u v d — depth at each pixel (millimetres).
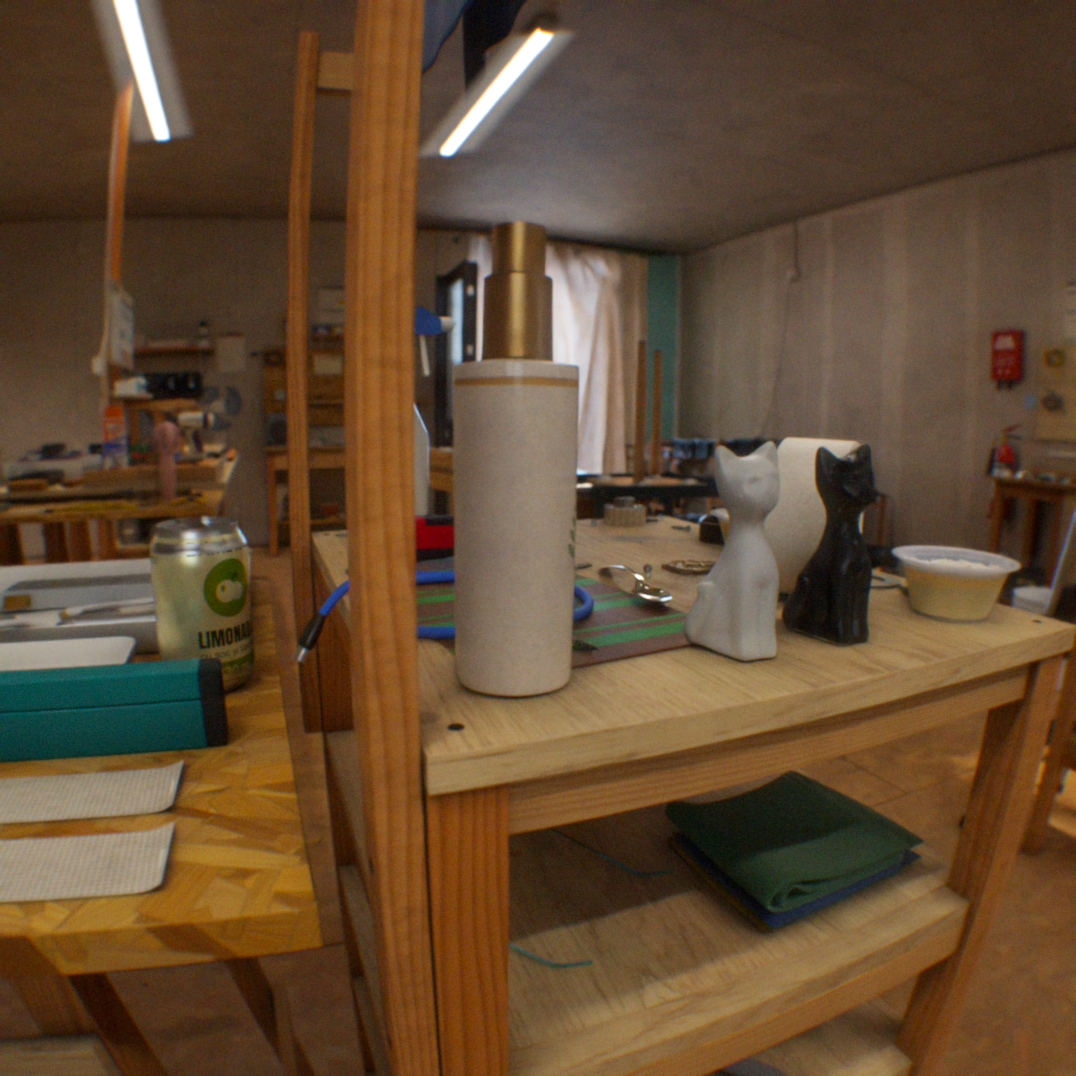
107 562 735
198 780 343
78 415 4722
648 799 315
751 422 5573
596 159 3890
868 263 4262
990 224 3368
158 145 3351
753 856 473
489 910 287
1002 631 410
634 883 512
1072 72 2135
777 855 477
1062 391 3099
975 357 3598
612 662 365
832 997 409
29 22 1947
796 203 4463
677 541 732
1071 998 979
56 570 714
